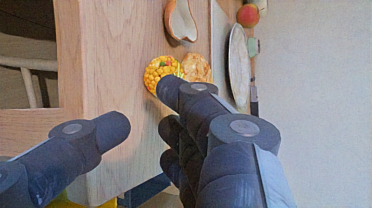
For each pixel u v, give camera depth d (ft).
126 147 0.603
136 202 2.568
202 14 1.108
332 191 2.208
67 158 0.261
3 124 0.857
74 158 0.270
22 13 2.508
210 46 1.174
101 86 0.529
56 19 0.768
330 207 2.227
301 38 2.299
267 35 2.478
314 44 2.240
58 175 0.247
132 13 0.633
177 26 0.846
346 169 2.145
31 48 2.543
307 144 2.300
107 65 0.547
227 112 0.194
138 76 0.652
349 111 2.113
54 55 2.766
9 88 2.362
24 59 1.981
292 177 2.386
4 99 2.328
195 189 0.231
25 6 2.539
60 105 0.774
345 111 2.127
